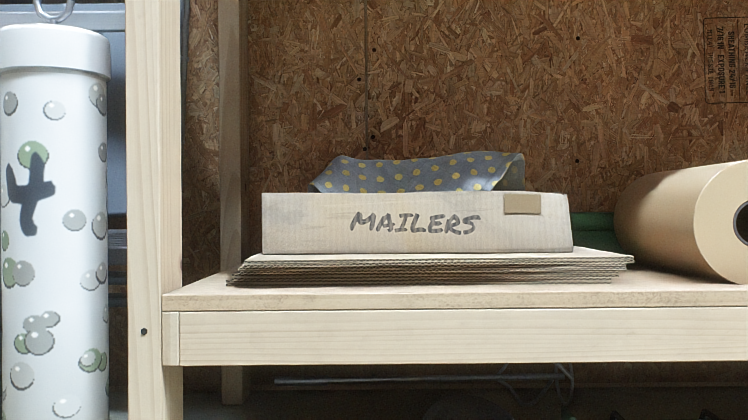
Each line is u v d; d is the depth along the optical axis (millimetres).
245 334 786
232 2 1265
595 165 1357
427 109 1358
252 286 864
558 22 1358
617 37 1357
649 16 1358
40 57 783
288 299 786
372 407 1240
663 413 1188
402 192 1018
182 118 1261
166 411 803
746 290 786
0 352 848
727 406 1226
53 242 790
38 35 783
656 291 786
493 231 915
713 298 786
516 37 1358
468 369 1356
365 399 1293
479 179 995
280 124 1358
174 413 835
